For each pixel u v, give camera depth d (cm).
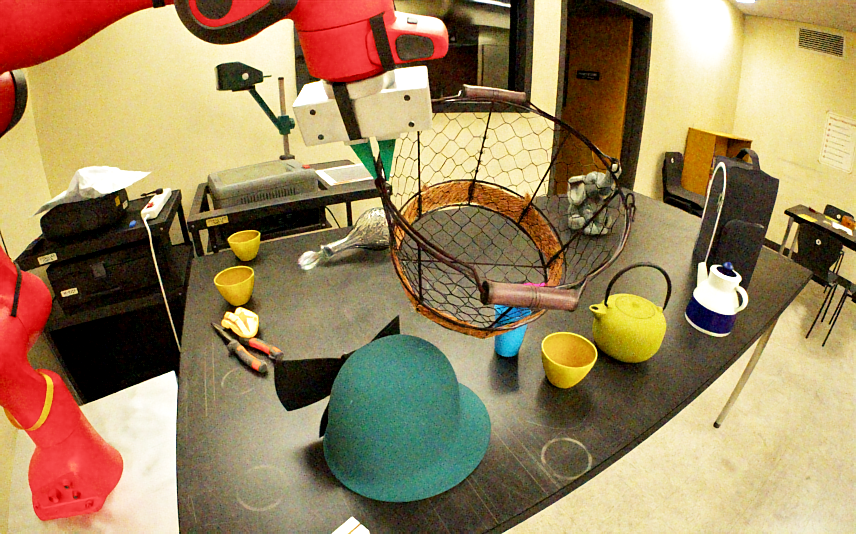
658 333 65.6
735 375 185.1
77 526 42.2
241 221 124.0
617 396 63.6
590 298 93.2
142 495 51.0
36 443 40.3
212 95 152.6
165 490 52.9
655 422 57.5
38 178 119.5
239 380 67.3
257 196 133.4
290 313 87.4
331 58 28.6
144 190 155.6
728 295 74.2
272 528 42.7
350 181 150.3
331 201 135.9
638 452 149.0
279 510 45.2
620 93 287.7
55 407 42.0
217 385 65.7
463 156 227.8
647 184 324.4
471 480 50.6
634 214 41.1
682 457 142.8
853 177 243.6
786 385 171.2
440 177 227.4
